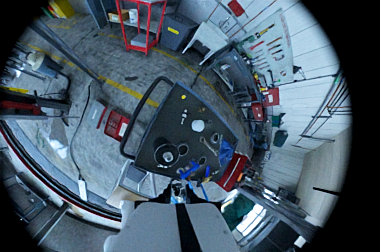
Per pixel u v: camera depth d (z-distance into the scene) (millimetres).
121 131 989
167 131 345
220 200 2584
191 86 1289
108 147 930
